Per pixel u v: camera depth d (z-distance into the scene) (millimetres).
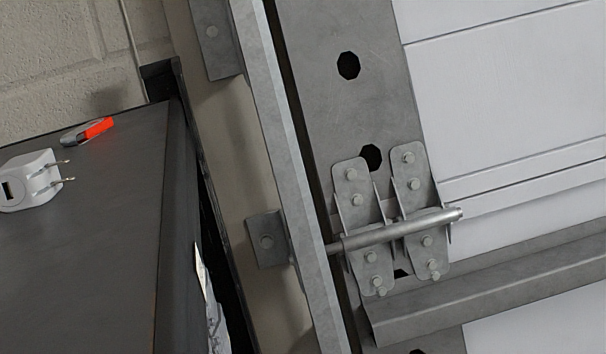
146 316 407
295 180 928
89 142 812
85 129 819
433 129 1002
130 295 436
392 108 986
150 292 434
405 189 1006
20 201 640
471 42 984
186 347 392
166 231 512
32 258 529
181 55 991
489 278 1018
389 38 968
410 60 981
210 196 921
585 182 1034
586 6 990
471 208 1024
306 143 1032
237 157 1026
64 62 997
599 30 999
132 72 1009
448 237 1027
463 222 1040
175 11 979
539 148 1023
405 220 980
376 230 976
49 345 401
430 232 1022
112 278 464
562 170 1030
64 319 426
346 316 1089
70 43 993
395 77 978
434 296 1011
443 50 983
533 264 1021
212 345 819
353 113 982
